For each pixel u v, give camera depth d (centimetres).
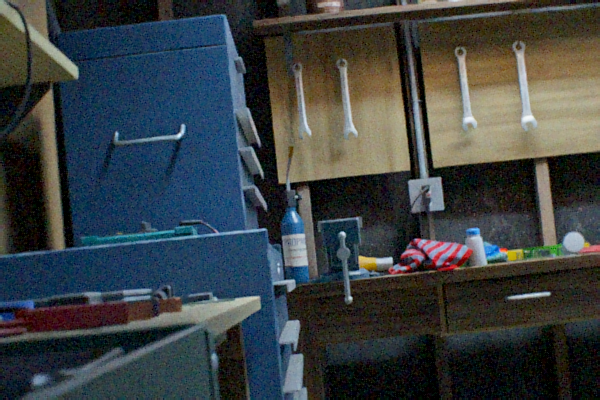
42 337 92.6
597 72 482.4
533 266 412.8
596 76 482.3
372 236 489.7
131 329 88.4
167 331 88.3
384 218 490.3
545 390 487.4
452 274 412.6
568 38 483.0
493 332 488.2
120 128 254.1
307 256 480.7
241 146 270.2
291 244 461.2
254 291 215.0
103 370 43.0
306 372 414.5
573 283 414.5
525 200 490.9
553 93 482.0
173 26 255.1
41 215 298.0
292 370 263.5
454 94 481.9
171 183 253.6
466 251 416.8
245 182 271.7
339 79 482.0
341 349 487.9
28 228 282.0
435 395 487.2
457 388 487.4
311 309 415.5
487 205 490.8
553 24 483.2
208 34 255.0
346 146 480.8
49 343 88.3
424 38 482.8
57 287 214.9
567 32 483.1
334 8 465.6
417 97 483.4
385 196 490.7
